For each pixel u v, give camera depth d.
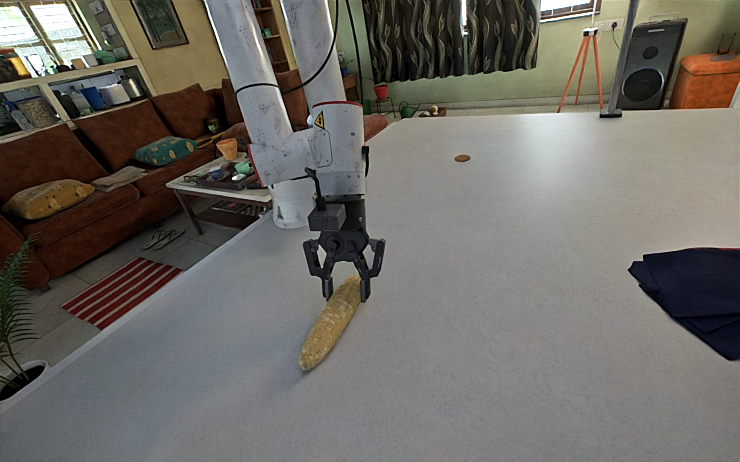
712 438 0.321
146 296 1.903
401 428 0.380
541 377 0.401
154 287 1.966
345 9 4.112
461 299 0.529
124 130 2.770
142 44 3.196
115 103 3.091
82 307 1.921
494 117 1.283
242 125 2.772
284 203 0.804
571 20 3.099
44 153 2.375
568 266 0.547
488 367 0.424
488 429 0.363
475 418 0.375
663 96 2.731
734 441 0.316
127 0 3.045
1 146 2.240
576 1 4.612
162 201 2.651
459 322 0.491
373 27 3.977
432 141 1.179
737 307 0.407
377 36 4.057
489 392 0.397
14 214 2.124
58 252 2.143
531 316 0.477
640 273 0.504
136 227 2.517
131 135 2.805
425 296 0.548
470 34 3.453
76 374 0.541
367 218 0.800
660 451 0.320
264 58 0.560
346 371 0.456
